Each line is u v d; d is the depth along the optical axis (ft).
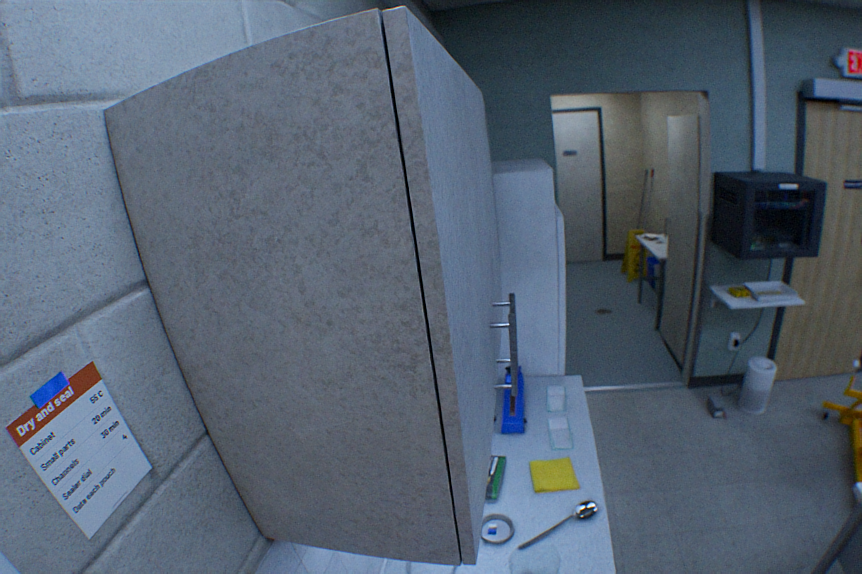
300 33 0.888
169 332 1.379
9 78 0.757
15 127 0.795
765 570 4.484
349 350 1.224
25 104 0.822
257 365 1.334
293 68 0.928
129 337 1.223
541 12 6.697
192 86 0.994
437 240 1.040
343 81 0.920
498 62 7.278
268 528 1.762
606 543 3.115
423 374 1.201
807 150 6.295
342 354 1.235
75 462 0.958
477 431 1.645
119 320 1.186
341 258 1.110
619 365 10.576
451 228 1.234
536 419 4.893
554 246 5.014
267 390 1.370
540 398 5.266
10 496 0.741
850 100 5.526
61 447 0.921
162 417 1.335
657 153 14.277
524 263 5.186
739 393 8.389
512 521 3.488
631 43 6.541
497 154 8.019
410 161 0.974
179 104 1.023
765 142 6.550
